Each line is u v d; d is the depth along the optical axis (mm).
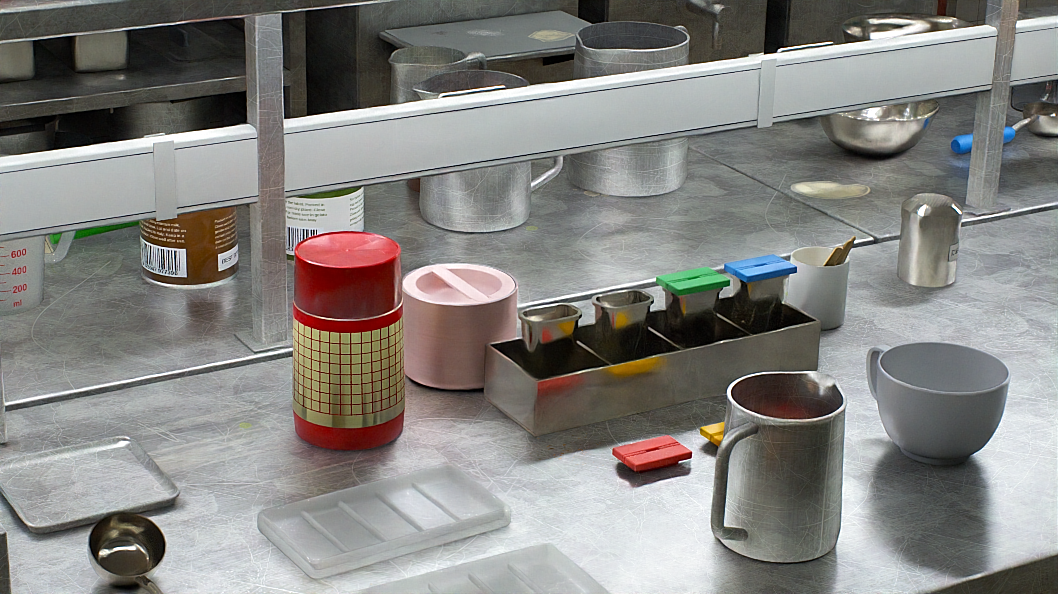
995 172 2663
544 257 2480
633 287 2409
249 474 1927
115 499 1864
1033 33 2620
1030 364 2214
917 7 5330
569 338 2040
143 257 2373
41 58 4676
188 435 2001
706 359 2091
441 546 1807
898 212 2664
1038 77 2649
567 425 2029
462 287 2115
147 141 2071
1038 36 2626
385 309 1942
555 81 4847
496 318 2091
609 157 2678
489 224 2549
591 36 2746
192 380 2122
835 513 1801
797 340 2145
